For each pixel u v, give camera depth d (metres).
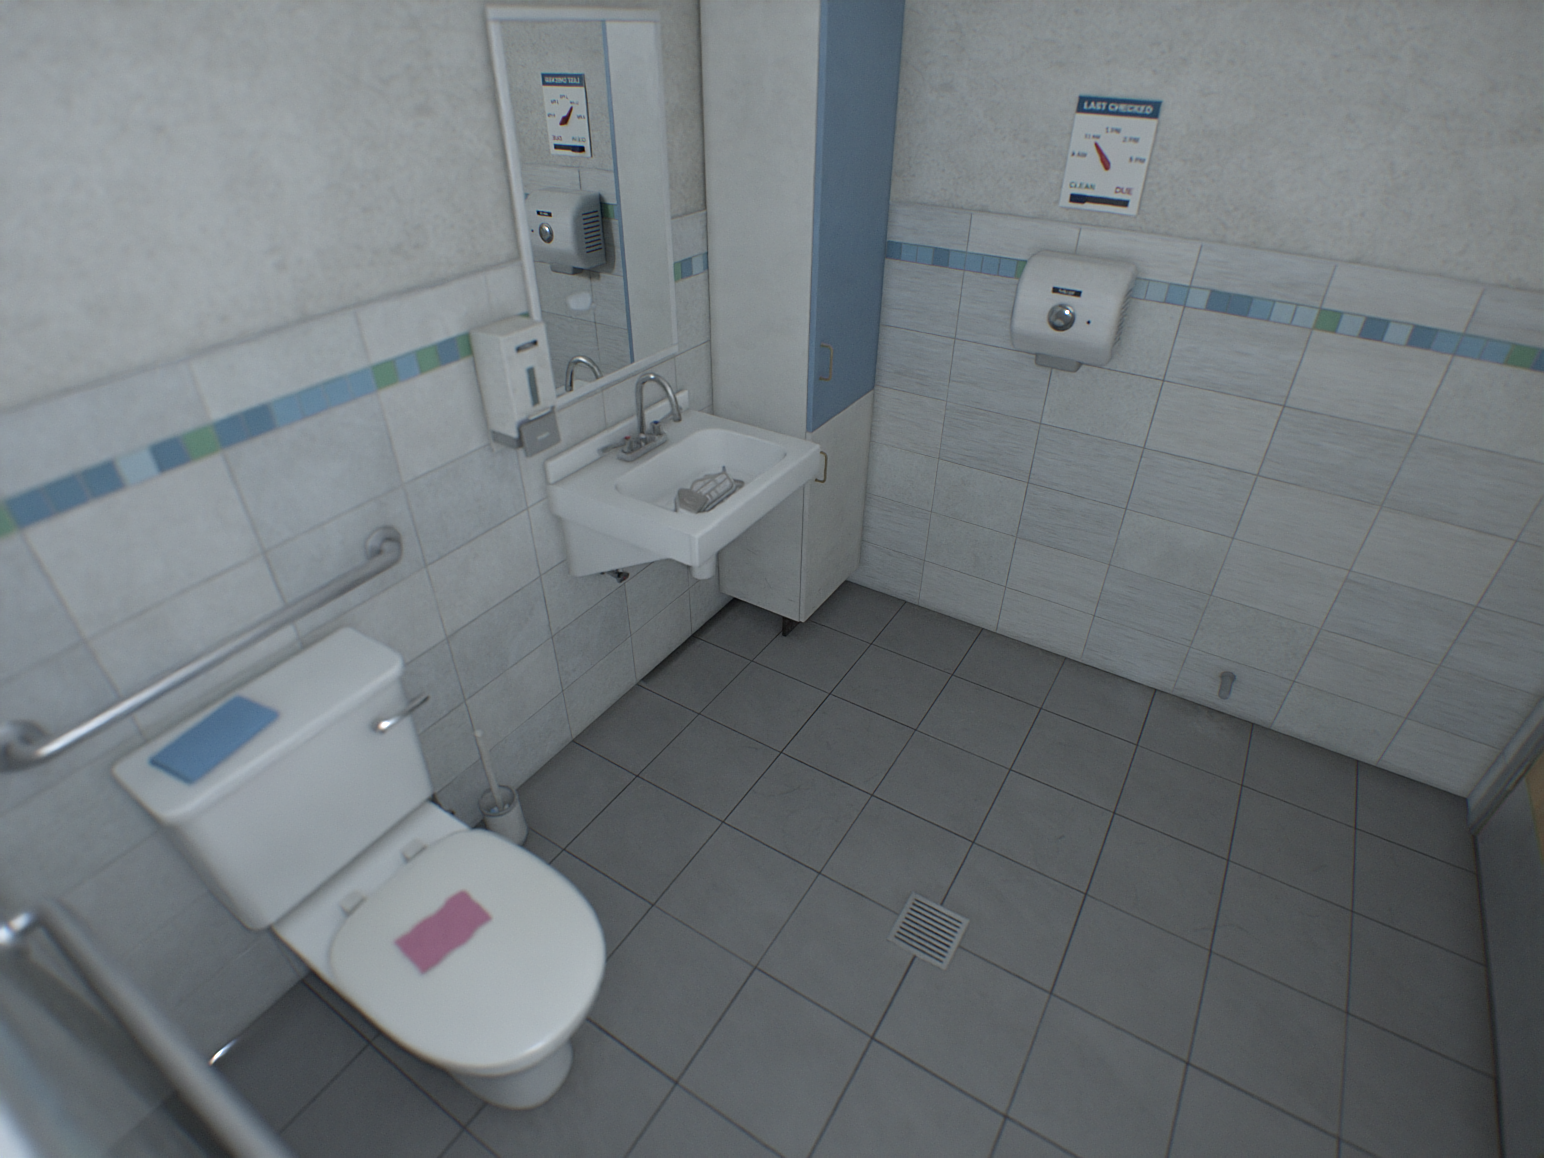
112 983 0.881
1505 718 2.051
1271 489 2.107
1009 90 1.985
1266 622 2.288
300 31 1.182
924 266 2.324
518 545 1.943
